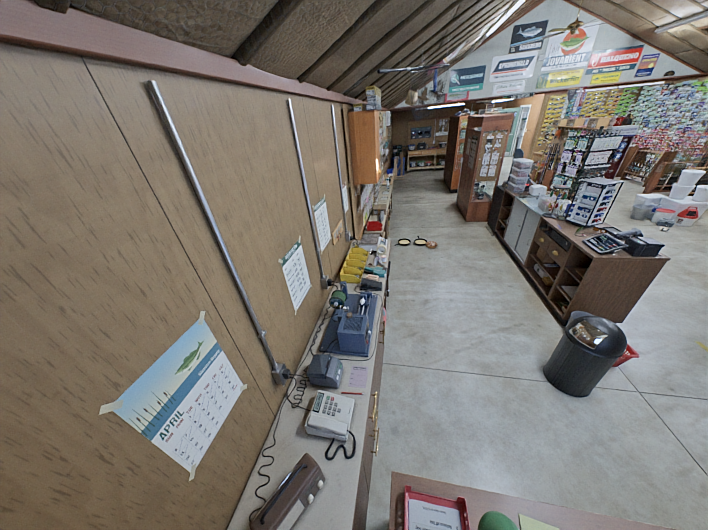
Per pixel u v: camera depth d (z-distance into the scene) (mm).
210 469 833
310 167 1636
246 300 973
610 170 5349
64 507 466
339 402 1255
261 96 1065
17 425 405
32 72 411
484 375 2267
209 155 793
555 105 8709
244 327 996
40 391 431
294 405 1304
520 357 2390
